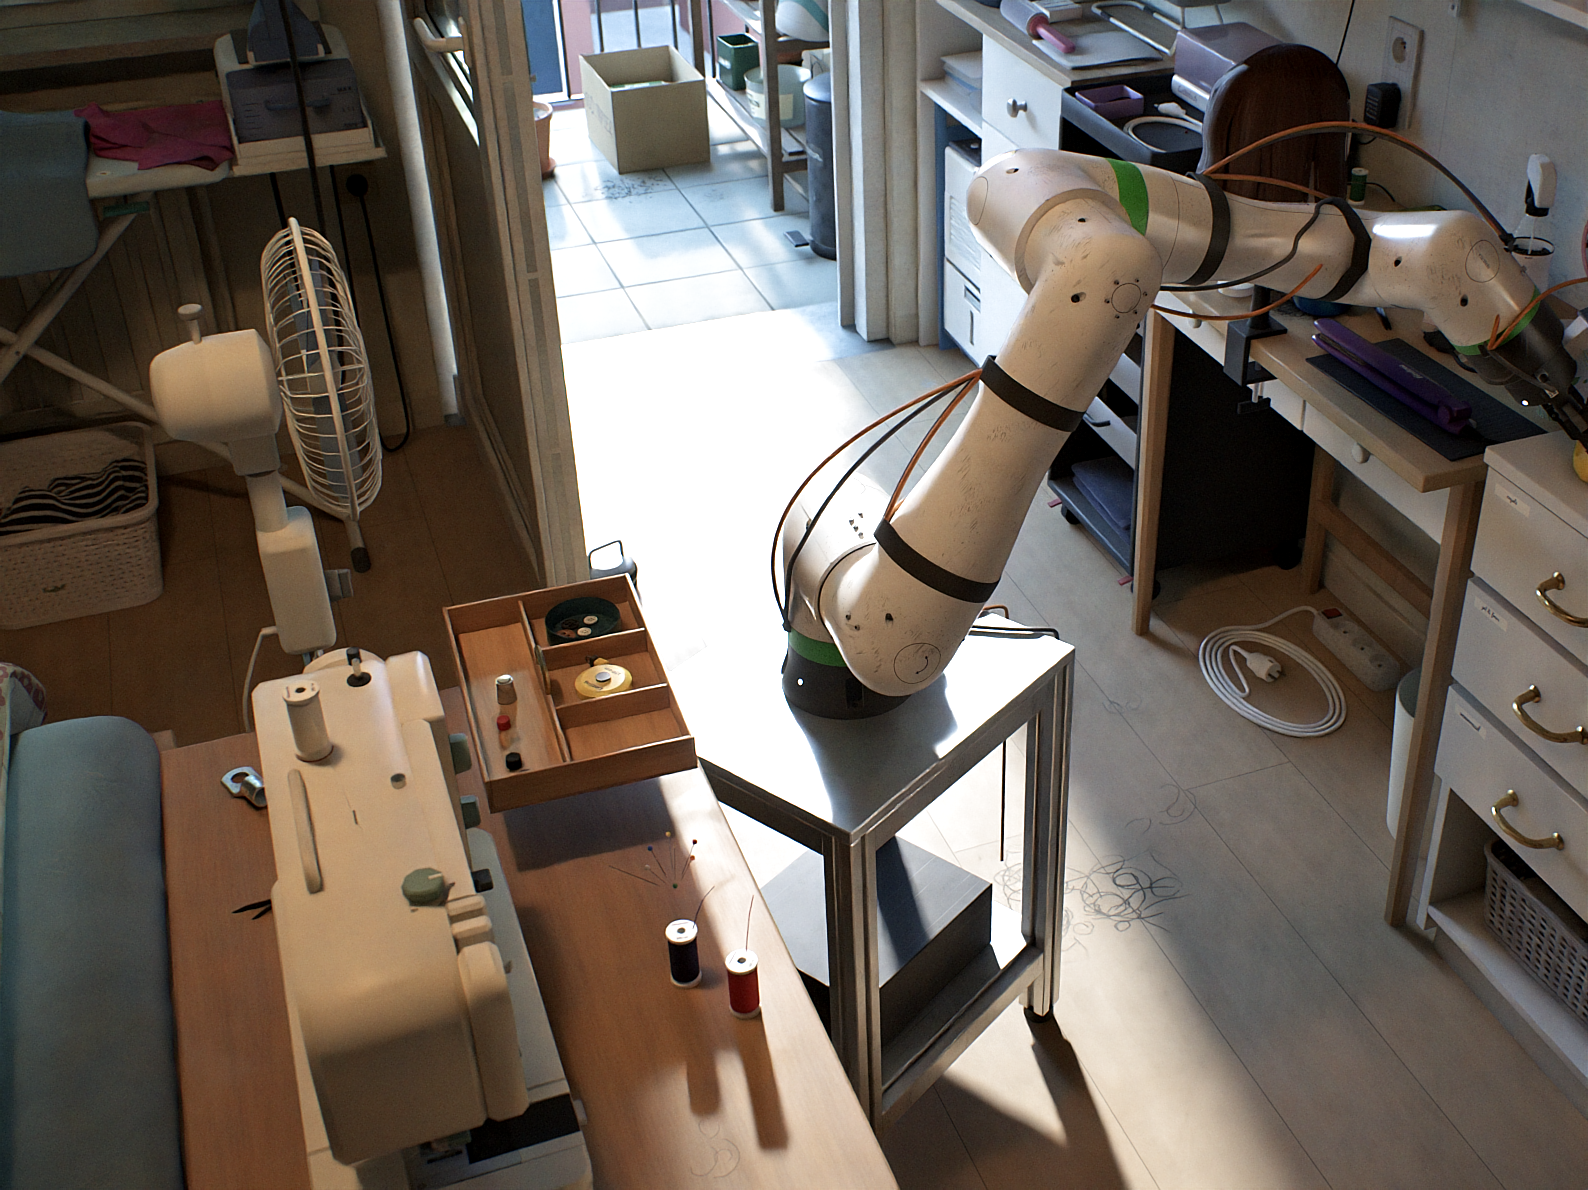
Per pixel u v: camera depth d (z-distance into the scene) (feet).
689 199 16.338
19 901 6.150
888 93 12.795
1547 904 7.820
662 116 16.759
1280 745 9.647
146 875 6.344
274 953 4.999
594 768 5.174
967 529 5.748
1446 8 8.845
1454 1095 7.647
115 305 11.280
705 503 11.812
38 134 9.623
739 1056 4.676
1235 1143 7.443
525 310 9.407
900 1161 7.378
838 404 12.970
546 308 9.444
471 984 3.626
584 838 5.392
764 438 12.550
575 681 5.578
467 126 9.420
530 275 9.324
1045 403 5.619
